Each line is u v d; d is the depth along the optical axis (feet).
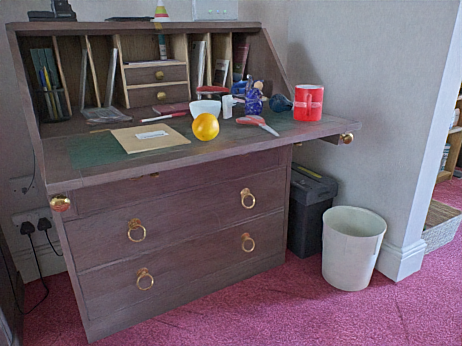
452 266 4.757
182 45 3.969
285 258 5.005
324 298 4.235
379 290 4.346
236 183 3.907
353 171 4.765
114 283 3.557
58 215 3.005
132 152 2.347
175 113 3.464
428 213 5.599
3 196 4.132
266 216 4.354
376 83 4.125
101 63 4.013
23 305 4.178
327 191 4.599
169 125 3.056
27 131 4.013
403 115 3.901
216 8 4.152
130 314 3.822
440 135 3.811
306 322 3.889
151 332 3.803
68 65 3.849
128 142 2.538
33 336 3.786
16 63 2.795
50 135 2.829
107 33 3.284
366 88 4.269
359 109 4.437
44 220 4.299
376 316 3.950
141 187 3.319
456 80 3.577
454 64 3.454
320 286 4.437
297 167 5.212
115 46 3.654
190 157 2.275
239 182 3.925
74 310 4.135
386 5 3.792
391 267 4.460
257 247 4.478
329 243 4.235
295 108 3.123
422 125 3.727
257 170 4.018
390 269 4.482
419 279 4.522
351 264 4.132
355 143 4.622
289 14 5.222
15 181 4.040
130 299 3.735
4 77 3.717
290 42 5.342
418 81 3.658
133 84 3.760
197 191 3.672
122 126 3.064
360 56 4.244
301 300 4.211
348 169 4.841
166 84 3.948
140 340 3.706
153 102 3.947
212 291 4.359
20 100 3.867
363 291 4.335
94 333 3.667
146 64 3.754
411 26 3.595
